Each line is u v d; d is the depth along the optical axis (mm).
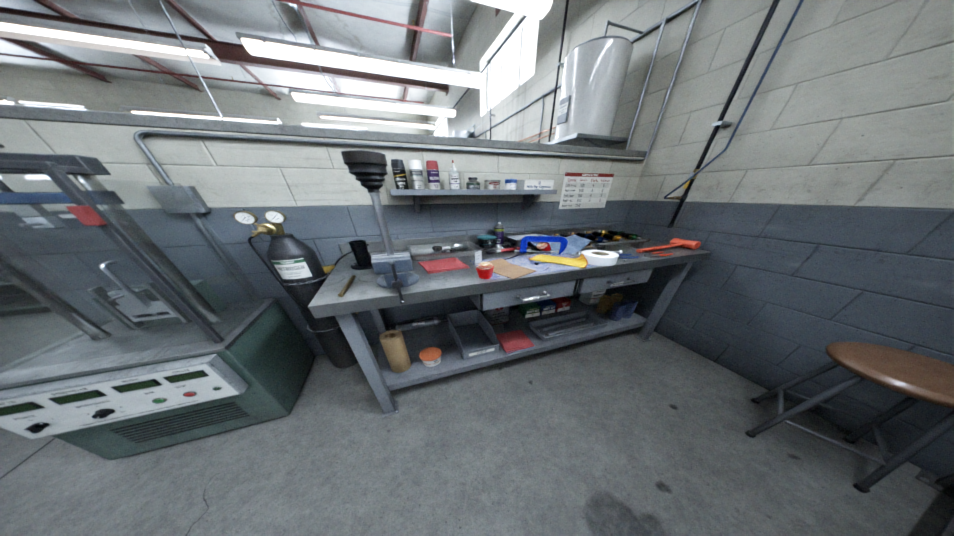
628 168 1581
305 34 3650
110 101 5094
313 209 1106
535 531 745
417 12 3228
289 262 1012
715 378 1352
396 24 2891
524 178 1373
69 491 850
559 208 1564
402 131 7100
